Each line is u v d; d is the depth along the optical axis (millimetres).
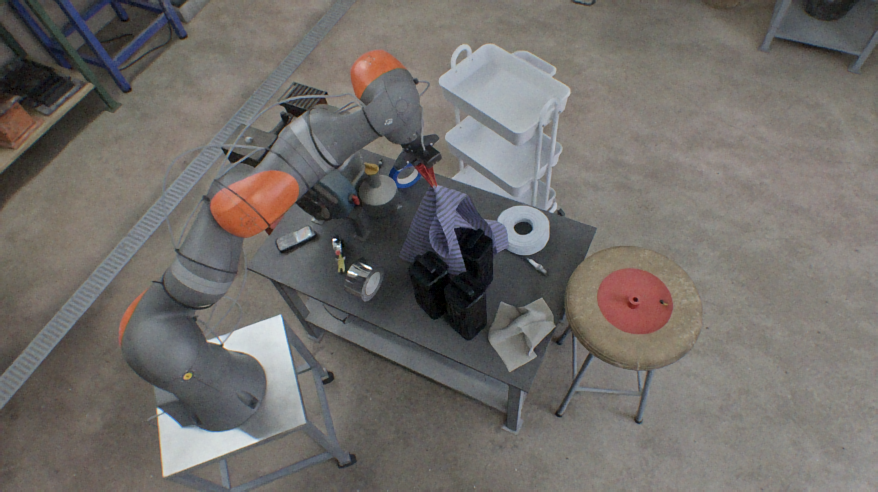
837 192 2548
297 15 3574
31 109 2999
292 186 1183
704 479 1963
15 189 2969
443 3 3518
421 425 2143
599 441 2060
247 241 2665
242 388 1548
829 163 2637
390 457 2089
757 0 3301
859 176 2584
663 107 2907
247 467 2110
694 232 2496
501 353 1620
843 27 2950
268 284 2530
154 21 3331
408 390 2220
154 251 2678
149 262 2646
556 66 3133
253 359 1664
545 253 1785
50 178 2991
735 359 2180
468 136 2372
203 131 3084
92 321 2501
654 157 2738
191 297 1240
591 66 3111
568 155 2787
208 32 3557
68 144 3118
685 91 2955
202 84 3294
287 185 1175
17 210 2889
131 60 3471
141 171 2963
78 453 2188
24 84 3112
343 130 1181
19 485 2139
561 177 2718
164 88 3303
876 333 2187
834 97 2852
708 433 2043
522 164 2269
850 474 1932
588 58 3147
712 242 2462
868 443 1979
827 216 2485
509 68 2118
